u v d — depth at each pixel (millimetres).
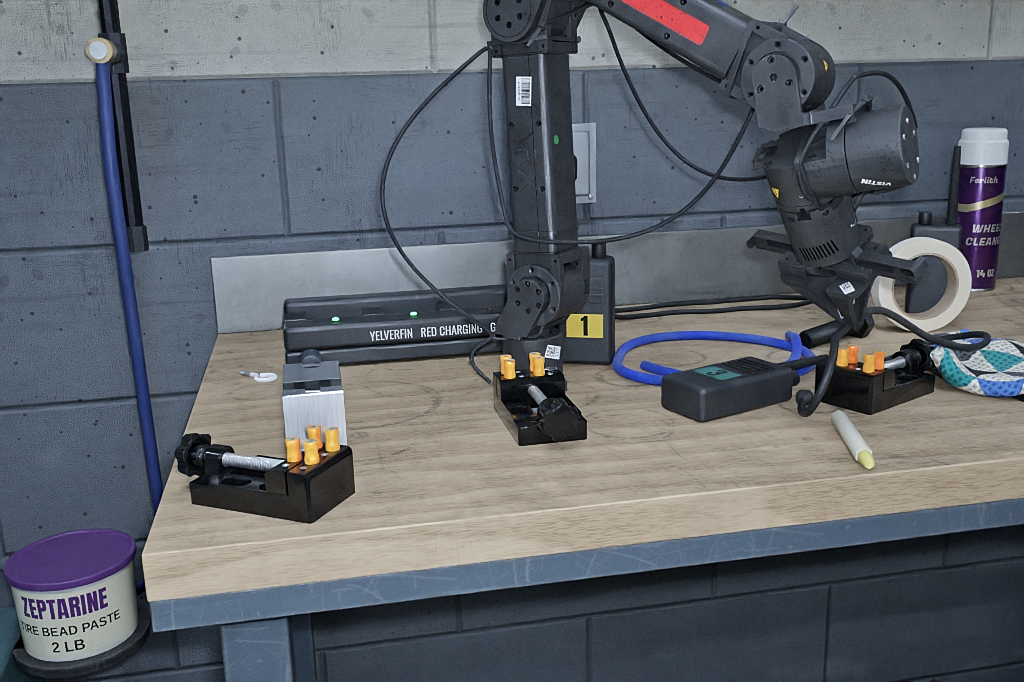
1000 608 1676
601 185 1362
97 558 1124
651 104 1349
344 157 1284
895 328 1209
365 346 1106
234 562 680
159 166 1241
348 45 1252
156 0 1196
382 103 1277
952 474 783
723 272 1394
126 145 1153
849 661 1638
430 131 1298
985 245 1383
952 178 1217
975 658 1690
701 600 1552
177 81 1222
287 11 1228
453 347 1124
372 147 1288
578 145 1277
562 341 1085
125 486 1328
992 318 1246
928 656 1669
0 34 1171
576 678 1540
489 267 1324
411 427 903
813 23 1368
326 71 1254
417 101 1286
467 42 1281
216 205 1266
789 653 1610
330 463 725
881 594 1619
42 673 1088
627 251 1358
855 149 758
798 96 766
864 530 780
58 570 1098
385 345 1110
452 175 1317
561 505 726
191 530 701
